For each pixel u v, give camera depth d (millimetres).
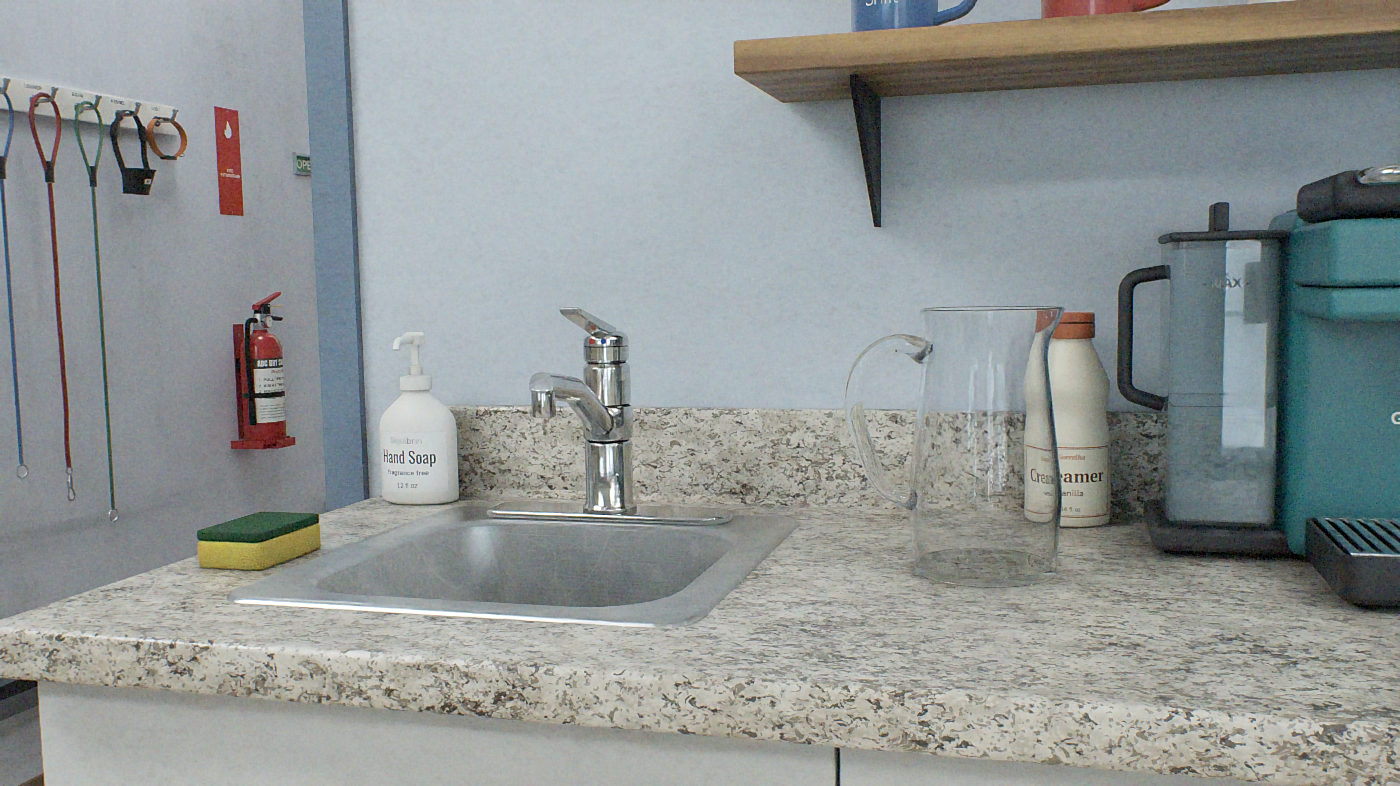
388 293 1460
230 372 3390
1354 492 998
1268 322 1064
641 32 1349
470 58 1405
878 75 1141
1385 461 990
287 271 3635
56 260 2740
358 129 1451
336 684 832
